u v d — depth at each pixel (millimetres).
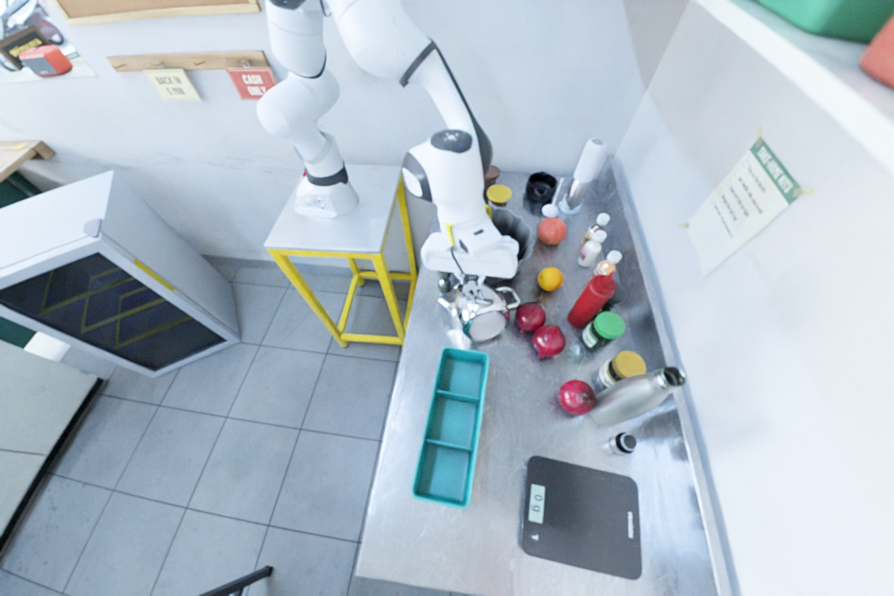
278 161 1229
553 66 840
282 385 1545
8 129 1196
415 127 1045
